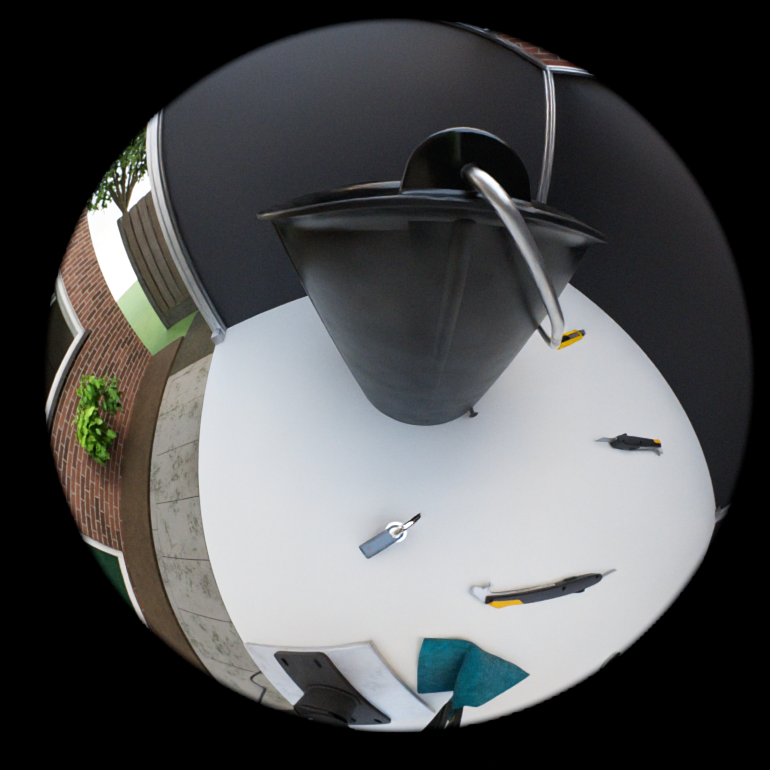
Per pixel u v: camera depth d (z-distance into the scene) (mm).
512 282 92
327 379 345
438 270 88
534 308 116
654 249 222
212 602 367
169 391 1251
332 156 283
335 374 351
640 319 363
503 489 230
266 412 307
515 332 134
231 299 416
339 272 105
